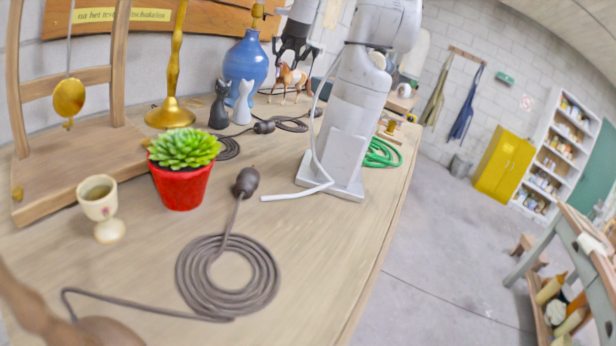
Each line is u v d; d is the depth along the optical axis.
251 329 0.175
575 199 2.018
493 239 1.794
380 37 0.314
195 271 0.211
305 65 1.177
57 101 0.178
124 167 0.260
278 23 0.817
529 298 1.111
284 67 0.717
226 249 0.245
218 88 0.470
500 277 1.327
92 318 0.108
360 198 0.401
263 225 0.302
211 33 0.595
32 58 0.200
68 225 0.177
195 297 0.181
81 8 0.248
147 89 0.520
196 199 0.280
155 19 0.423
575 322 0.463
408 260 1.382
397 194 0.467
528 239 1.450
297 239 0.296
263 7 0.559
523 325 0.883
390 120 0.772
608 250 0.506
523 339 0.777
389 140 0.768
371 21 0.296
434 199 2.224
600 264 0.390
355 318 0.209
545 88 2.123
